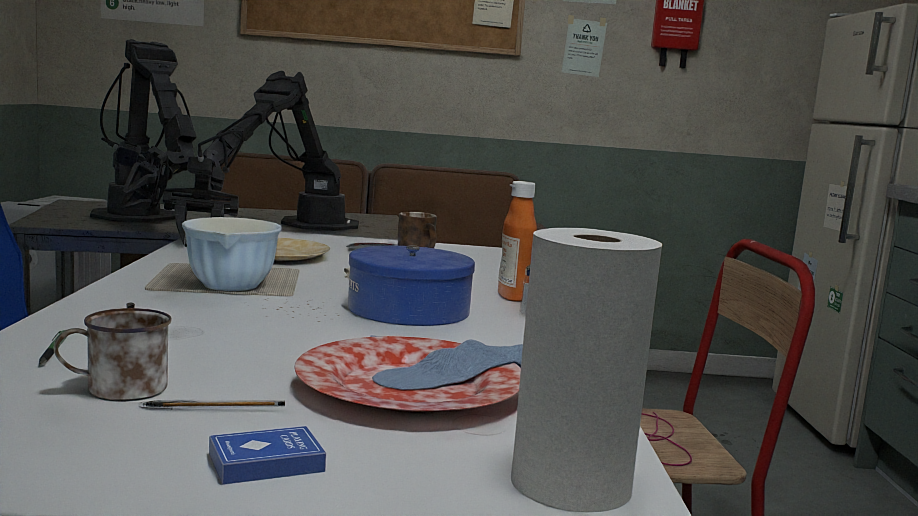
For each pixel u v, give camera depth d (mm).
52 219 2111
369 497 742
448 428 909
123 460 778
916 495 2547
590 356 717
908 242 2565
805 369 3095
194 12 3397
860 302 2767
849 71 2922
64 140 3489
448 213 3258
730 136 3495
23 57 3322
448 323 1322
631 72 3446
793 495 2545
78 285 2978
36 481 727
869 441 2767
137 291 1383
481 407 978
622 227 3563
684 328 3645
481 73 3445
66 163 3506
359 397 916
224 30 3411
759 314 1652
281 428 876
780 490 2572
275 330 1222
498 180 3277
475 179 3270
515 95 3461
